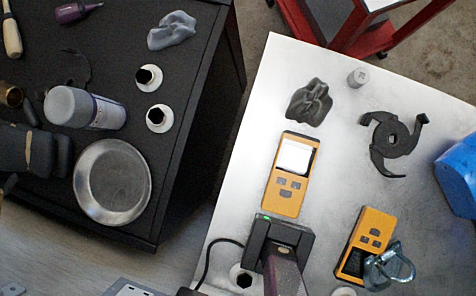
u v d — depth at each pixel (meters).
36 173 0.497
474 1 1.312
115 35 0.541
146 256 0.630
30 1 0.553
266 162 0.528
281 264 0.385
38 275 0.414
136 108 0.540
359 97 0.518
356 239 0.495
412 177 0.513
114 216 0.530
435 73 1.333
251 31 1.385
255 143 0.529
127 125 0.541
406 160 0.513
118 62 0.541
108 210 0.538
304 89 0.500
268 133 0.528
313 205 0.524
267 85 0.527
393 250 0.497
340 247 0.522
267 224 0.477
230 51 0.693
